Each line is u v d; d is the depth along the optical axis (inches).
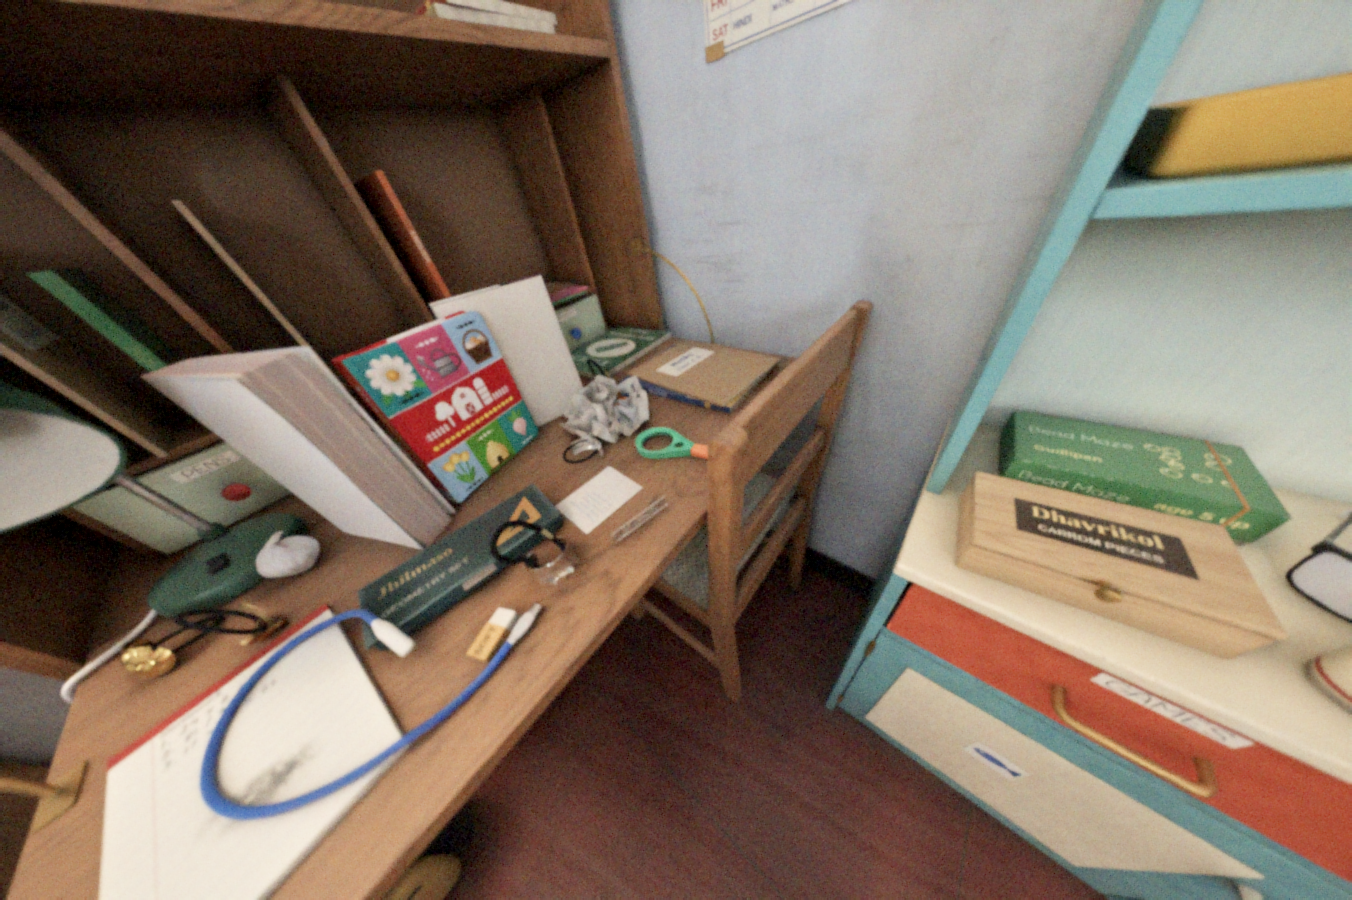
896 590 16.91
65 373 14.72
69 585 15.47
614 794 29.54
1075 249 15.11
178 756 10.26
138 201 17.44
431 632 12.49
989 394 13.82
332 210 22.42
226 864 8.28
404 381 14.58
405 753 9.73
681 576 25.73
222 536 16.60
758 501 30.33
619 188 26.60
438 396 15.92
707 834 26.99
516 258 31.93
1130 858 17.29
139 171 17.22
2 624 12.57
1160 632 11.71
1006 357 12.81
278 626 13.33
